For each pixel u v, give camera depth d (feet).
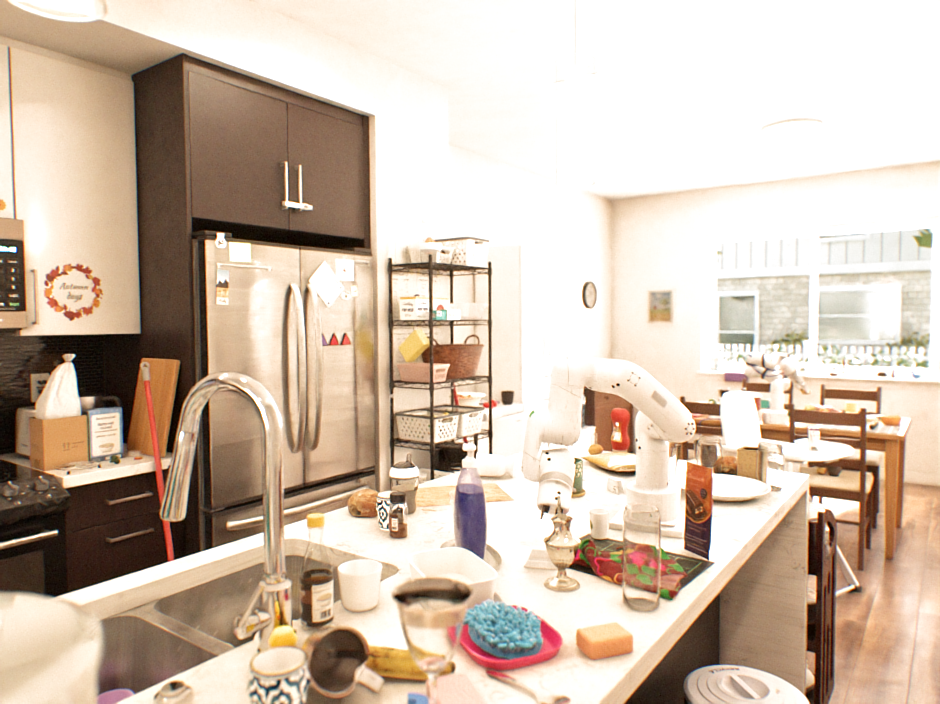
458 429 11.480
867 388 19.672
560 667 3.268
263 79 9.264
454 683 2.996
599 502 6.211
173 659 3.934
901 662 9.169
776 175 20.097
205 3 8.412
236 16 8.775
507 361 16.735
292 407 9.521
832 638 8.059
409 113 11.571
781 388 14.306
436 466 11.782
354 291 10.444
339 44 10.237
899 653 9.415
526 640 3.314
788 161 18.314
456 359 11.386
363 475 10.703
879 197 19.308
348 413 10.395
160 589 4.435
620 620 3.773
